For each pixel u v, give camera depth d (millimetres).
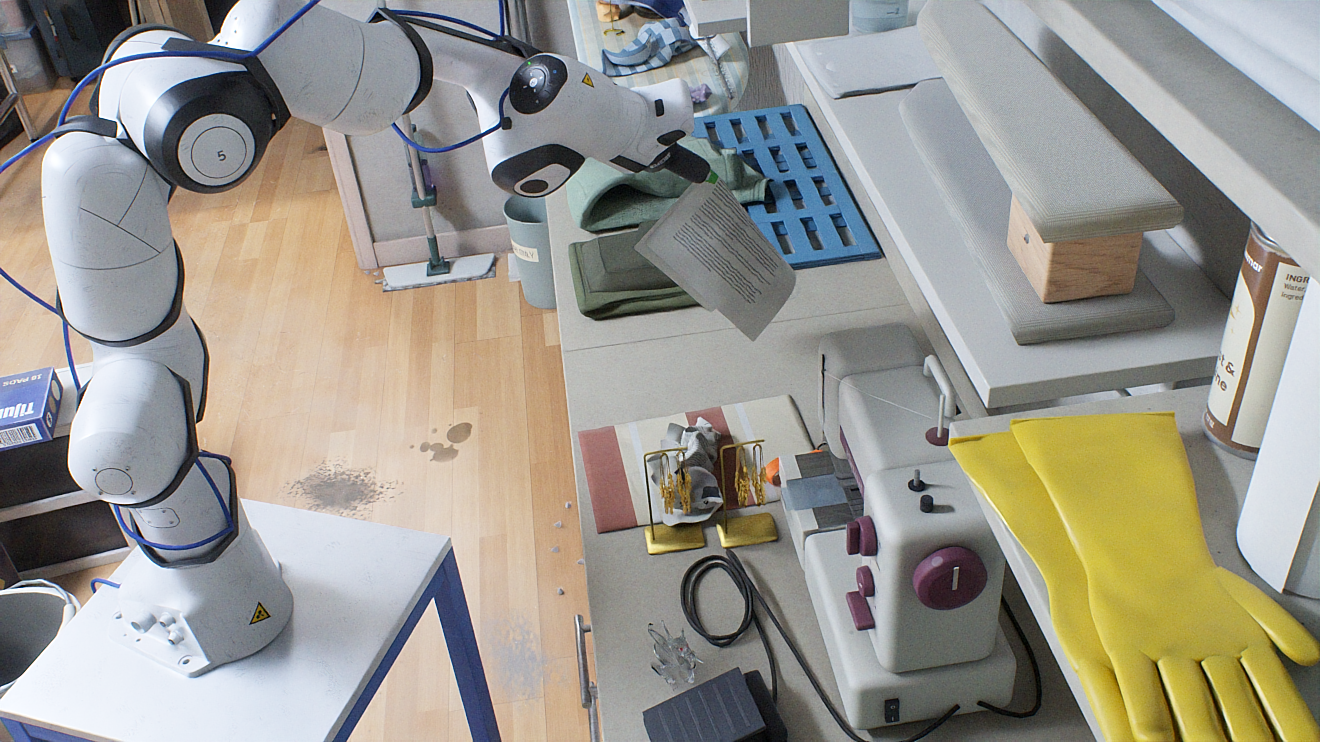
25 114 4715
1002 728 1220
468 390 3279
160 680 1405
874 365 1259
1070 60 1186
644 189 2076
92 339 1175
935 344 1718
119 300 1140
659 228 1557
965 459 825
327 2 3336
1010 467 813
